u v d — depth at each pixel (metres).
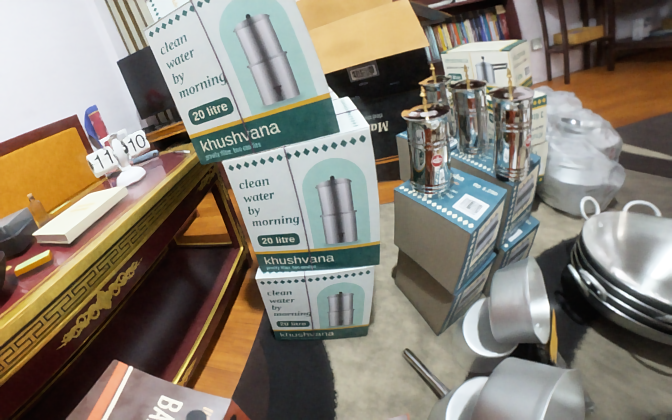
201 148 0.503
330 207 0.400
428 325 0.327
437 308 0.303
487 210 0.213
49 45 1.894
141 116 1.970
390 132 0.925
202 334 0.621
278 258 0.504
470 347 0.152
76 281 0.374
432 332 0.300
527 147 0.145
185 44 0.430
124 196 0.603
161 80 1.881
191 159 0.718
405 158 0.653
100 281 0.409
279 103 0.389
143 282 0.993
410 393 0.205
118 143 0.719
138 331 0.728
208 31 0.399
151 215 0.561
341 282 0.431
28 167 1.471
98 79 2.296
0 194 1.278
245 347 0.624
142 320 0.777
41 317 0.303
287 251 0.485
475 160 0.324
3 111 1.489
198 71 0.440
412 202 0.399
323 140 0.368
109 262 0.437
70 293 0.356
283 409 0.367
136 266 0.502
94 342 0.716
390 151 0.954
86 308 0.382
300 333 0.540
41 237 0.501
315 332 0.515
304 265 0.474
